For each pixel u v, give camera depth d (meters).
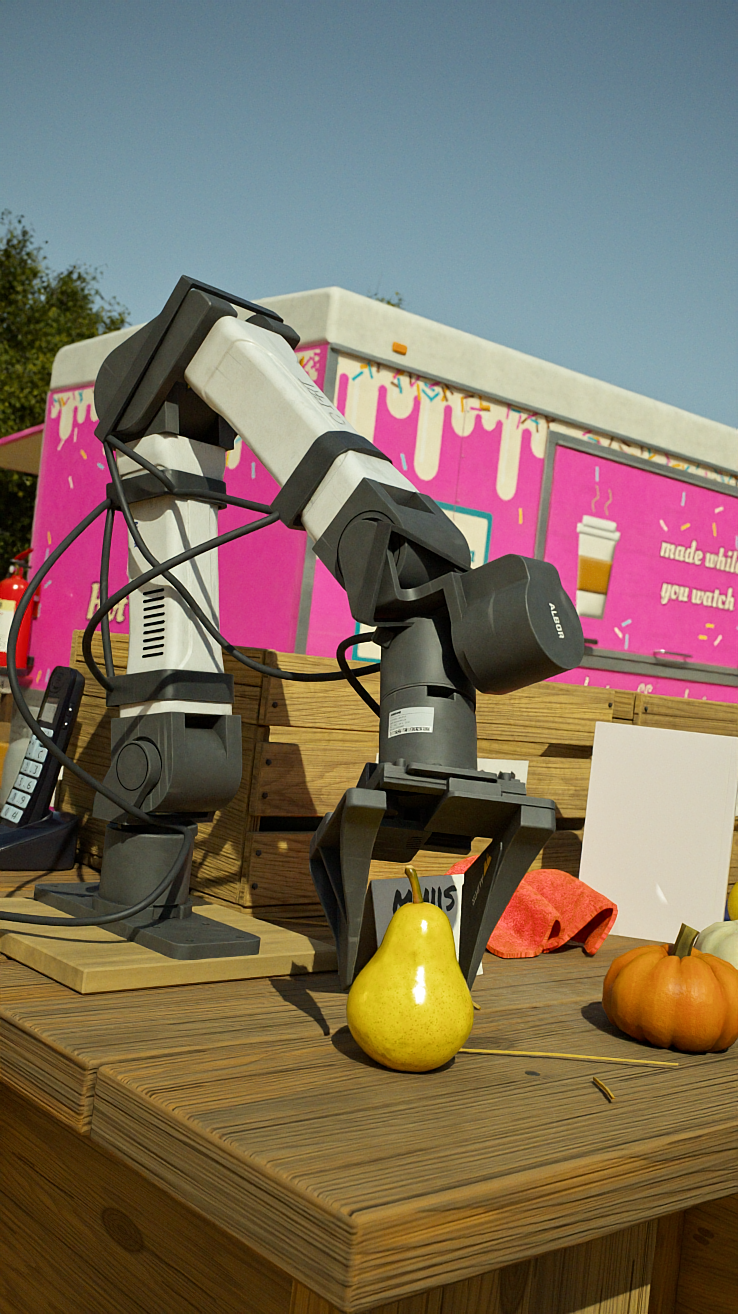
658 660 5.256
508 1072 0.733
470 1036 0.799
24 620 5.255
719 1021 0.802
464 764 0.740
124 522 4.912
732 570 5.552
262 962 0.882
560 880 1.128
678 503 5.275
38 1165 1.093
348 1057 0.728
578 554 4.897
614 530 5.024
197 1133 0.600
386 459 0.847
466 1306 0.706
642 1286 0.810
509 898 0.732
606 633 5.035
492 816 0.722
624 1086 0.731
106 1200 1.012
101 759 1.236
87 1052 0.687
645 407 5.113
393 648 0.779
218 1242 0.903
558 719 1.305
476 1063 0.744
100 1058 0.680
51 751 0.847
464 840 0.783
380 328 4.207
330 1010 0.823
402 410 4.299
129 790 0.892
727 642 5.564
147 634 0.918
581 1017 0.875
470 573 0.757
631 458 5.069
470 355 4.477
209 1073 0.675
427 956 0.706
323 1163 0.570
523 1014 0.866
